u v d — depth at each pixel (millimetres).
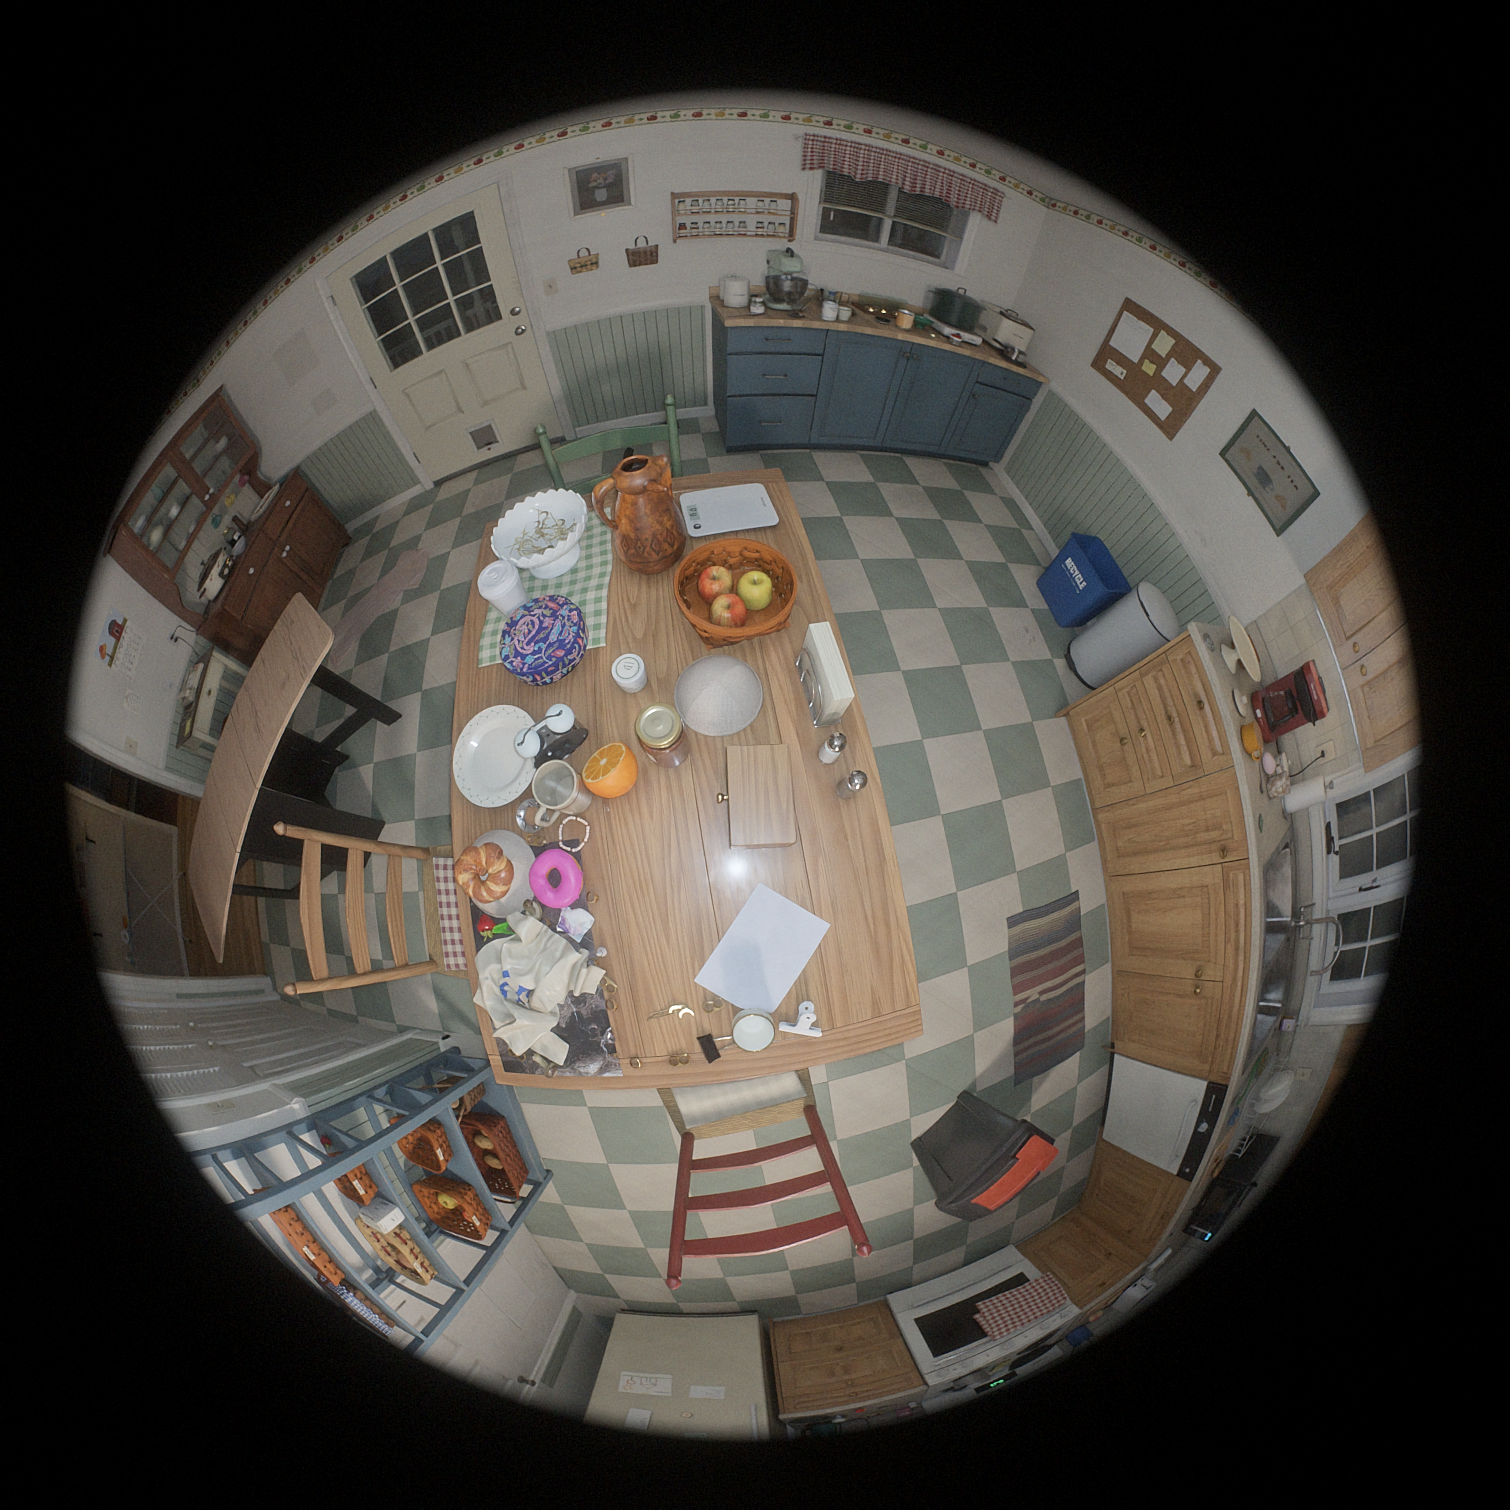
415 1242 295
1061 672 1707
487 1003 591
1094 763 1417
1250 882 598
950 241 759
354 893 686
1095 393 1021
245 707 777
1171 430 714
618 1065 619
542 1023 593
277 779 1116
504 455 2018
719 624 790
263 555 1066
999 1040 1274
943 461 2101
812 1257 958
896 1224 1012
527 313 1096
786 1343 531
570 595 855
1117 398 909
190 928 1033
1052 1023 1277
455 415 1568
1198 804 869
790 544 906
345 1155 316
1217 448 518
